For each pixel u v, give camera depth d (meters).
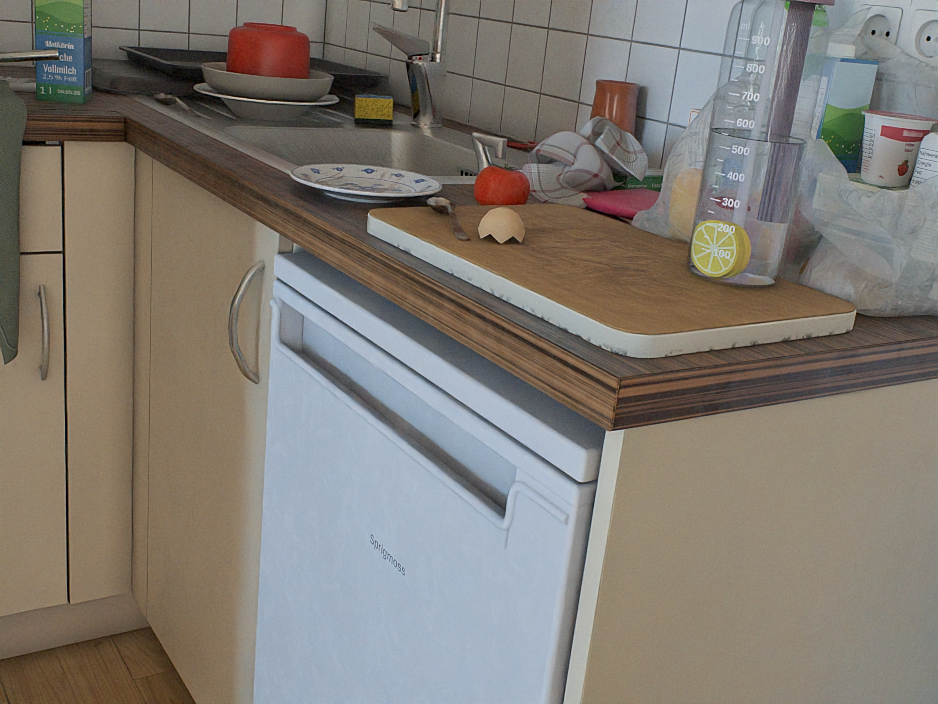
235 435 1.390
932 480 0.978
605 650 0.810
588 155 1.313
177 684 1.834
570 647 0.828
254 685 1.367
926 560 1.018
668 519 0.800
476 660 0.911
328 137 1.691
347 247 1.035
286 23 2.314
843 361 0.844
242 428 1.367
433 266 0.953
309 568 1.190
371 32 2.189
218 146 1.435
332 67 2.262
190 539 1.584
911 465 0.952
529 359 0.802
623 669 0.829
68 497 1.769
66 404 1.723
